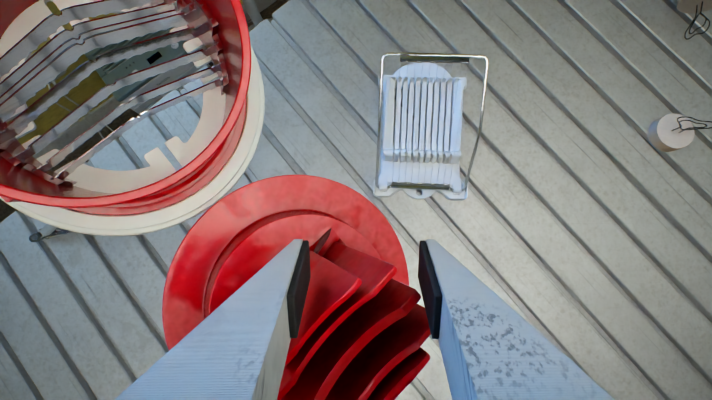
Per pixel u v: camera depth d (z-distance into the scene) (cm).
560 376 7.9
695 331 48.9
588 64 54.7
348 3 57.5
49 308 52.4
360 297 12.4
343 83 55.6
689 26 54.1
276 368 9.6
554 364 8.2
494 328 9.3
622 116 54.4
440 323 11.1
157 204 18.0
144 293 52.2
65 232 53.8
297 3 57.8
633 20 56.1
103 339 51.7
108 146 55.6
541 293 50.3
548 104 54.0
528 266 50.9
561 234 51.3
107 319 51.9
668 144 50.8
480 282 11.1
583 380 7.8
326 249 18.0
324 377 12.4
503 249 51.3
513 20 56.1
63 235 53.9
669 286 49.8
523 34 55.7
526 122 53.9
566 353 50.2
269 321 9.6
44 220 16.9
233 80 15.8
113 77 112.6
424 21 57.9
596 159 52.6
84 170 17.2
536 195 53.1
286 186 19.2
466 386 8.3
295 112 55.2
